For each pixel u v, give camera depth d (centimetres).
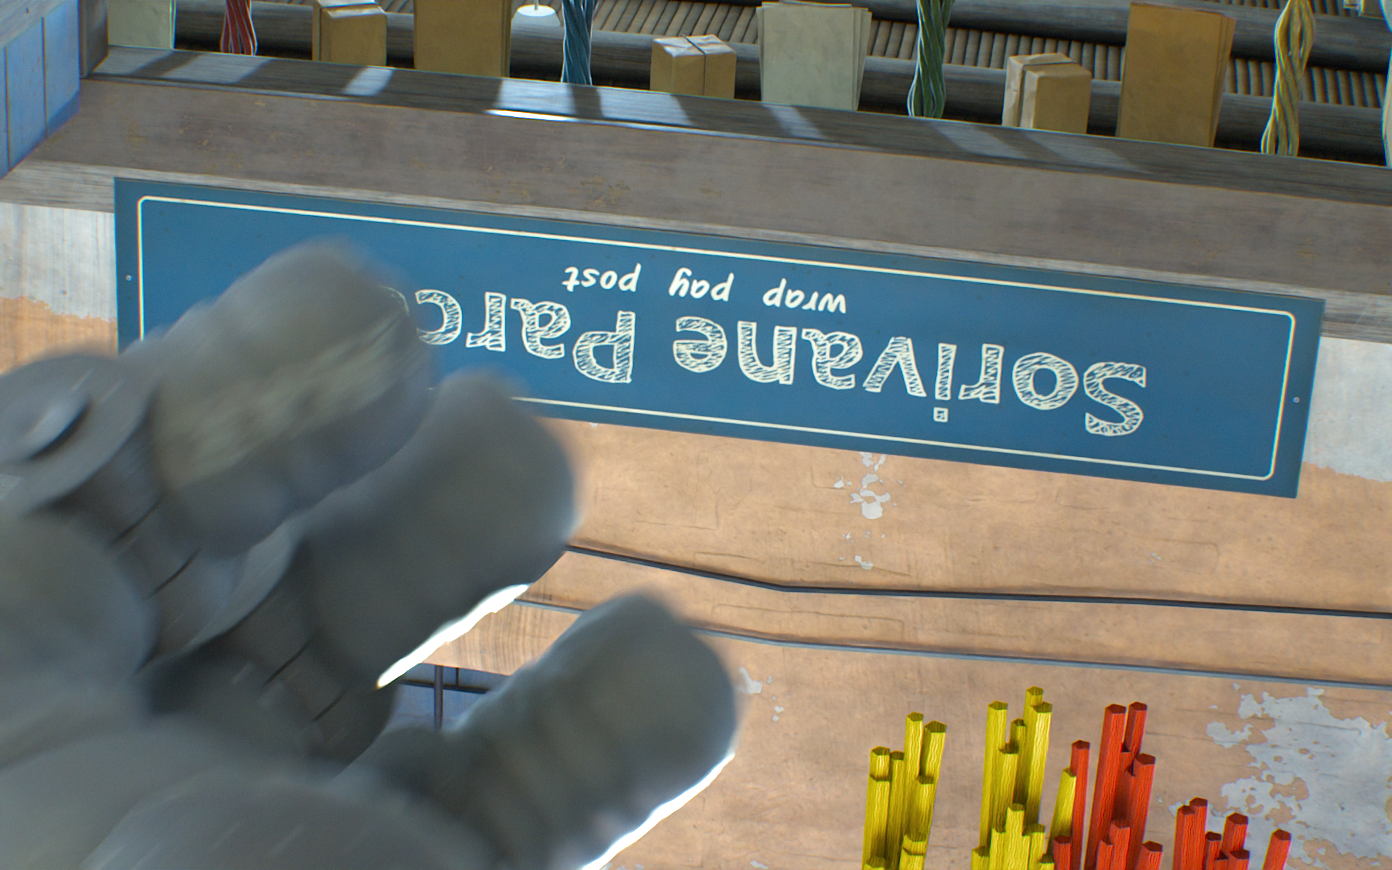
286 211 381.2
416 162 375.6
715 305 378.6
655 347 382.1
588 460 392.2
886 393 380.4
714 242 375.0
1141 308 370.8
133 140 379.5
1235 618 388.4
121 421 14.8
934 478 386.2
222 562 15.4
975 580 391.1
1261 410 374.3
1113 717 312.6
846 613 395.9
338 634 16.3
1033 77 394.7
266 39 477.8
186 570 15.2
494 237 378.8
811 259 374.2
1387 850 399.7
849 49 400.4
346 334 15.1
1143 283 369.4
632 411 386.3
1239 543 383.9
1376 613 383.8
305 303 15.2
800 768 406.5
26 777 10.7
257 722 16.0
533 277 380.4
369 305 15.2
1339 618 386.2
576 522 16.8
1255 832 401.4
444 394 16.8
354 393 15.1
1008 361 376.3
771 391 382.4
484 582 16.5
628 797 16.9
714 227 374.4
